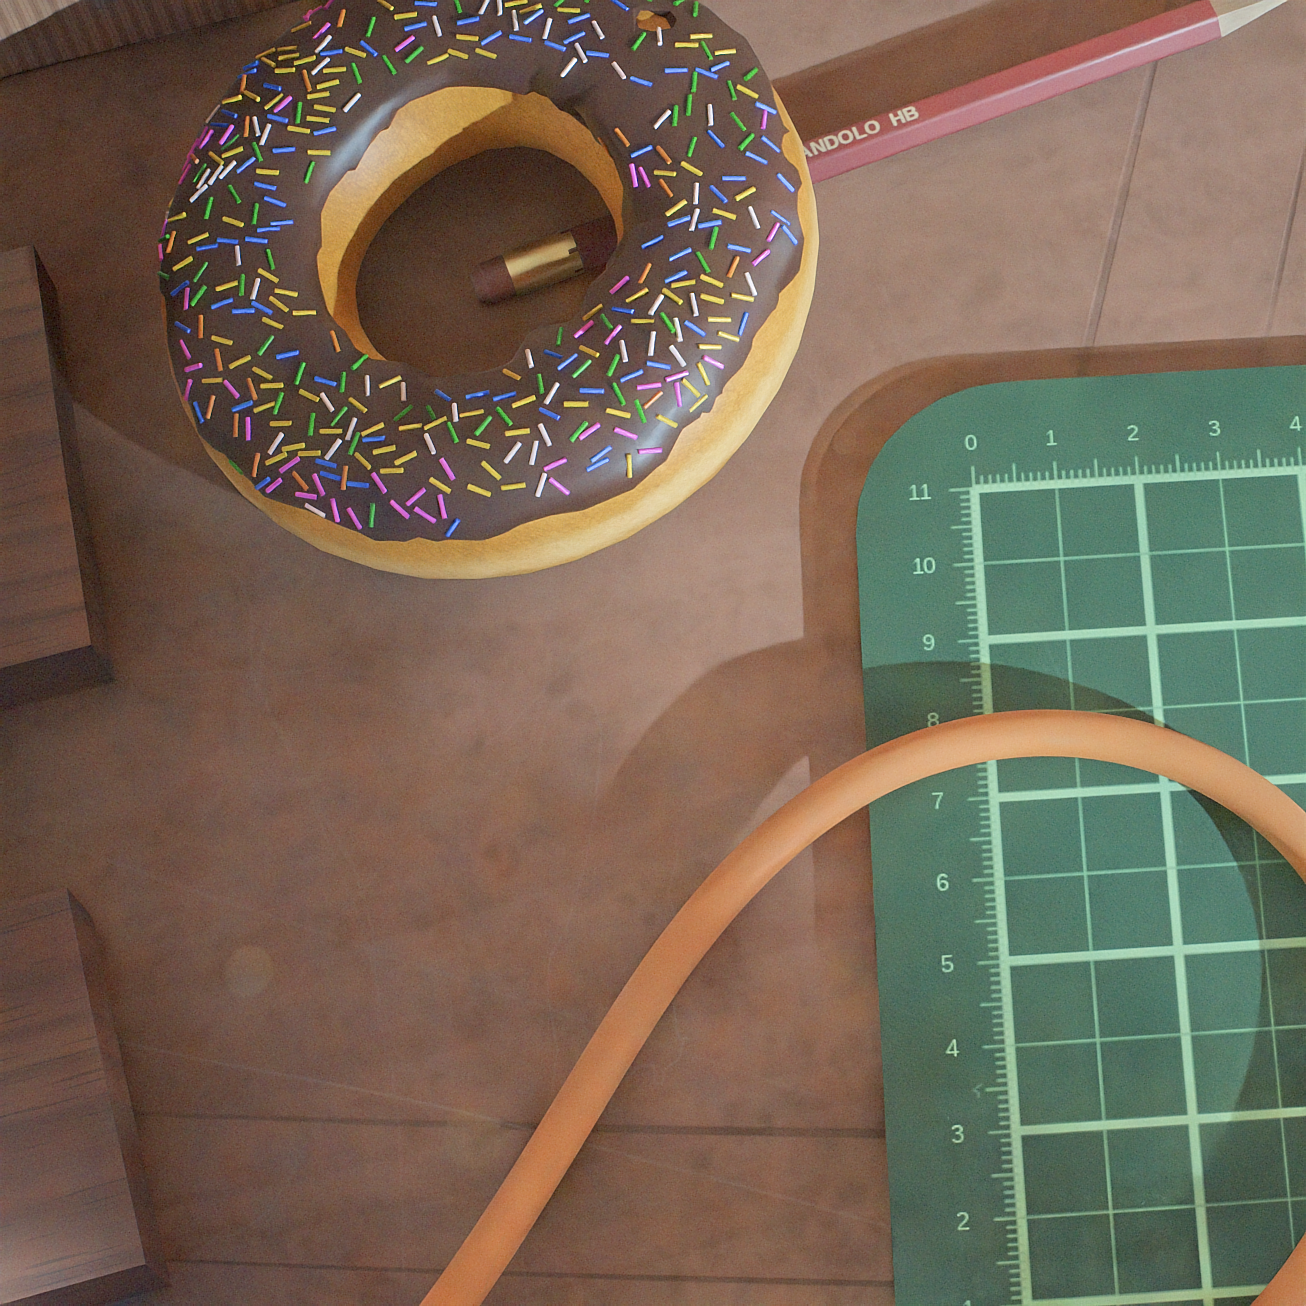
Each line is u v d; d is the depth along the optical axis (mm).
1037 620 491
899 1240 454
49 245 519
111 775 483
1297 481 501
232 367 478
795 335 488
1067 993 468
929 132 524
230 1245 455
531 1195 448
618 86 487
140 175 524
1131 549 496
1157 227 523
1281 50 537
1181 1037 466
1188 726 485
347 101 492
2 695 482
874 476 500
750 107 488
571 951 474
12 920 458
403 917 475
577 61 489
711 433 478
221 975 471
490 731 487
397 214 522
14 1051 451
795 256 483
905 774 475
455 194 524
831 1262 456
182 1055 466
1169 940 472
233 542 498
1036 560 495
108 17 525
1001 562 495
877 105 531
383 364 477
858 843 481
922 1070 464
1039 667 488
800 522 501
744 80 490
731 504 502
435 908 476
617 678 491
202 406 478
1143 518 498
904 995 468
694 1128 464
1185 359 514
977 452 502
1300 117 532
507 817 482
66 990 454
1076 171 527
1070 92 533
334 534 476
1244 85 534
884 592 493
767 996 472
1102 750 477
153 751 485
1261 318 517
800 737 487
